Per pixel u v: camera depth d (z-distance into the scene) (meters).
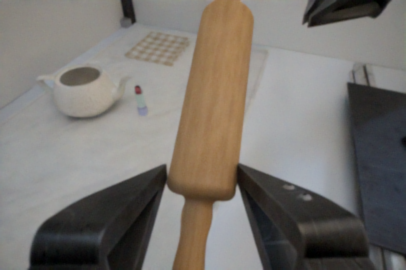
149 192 0.109
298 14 0.681
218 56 0.149
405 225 0.320
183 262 0.120
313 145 0.477
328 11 0.179
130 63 0.679
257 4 0.700
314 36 0.706
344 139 0.490
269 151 0.464
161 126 0.505
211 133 0.131
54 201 0.382
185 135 0.135
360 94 0.523
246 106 0.557
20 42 0.539
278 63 0.697
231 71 0.147
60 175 0.416
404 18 0.604
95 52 0.721
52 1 0.586
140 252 0.099
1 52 0.507
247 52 0.161
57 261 0.065
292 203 0.081
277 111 0.548
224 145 0.131
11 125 0.498
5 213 0.366
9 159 0.437
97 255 0.065
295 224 0.070
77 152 0.452
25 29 0.542
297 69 0.676
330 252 0.066
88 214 0.074
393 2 0.590
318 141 0.485
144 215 0.113
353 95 0.520
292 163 0.445
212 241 0.344
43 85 0.510
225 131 0.134
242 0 0.707
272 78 0.642
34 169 0.423
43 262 0.065
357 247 0.067
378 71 0.677
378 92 0.530
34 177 0.412
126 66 0.668
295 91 0.603
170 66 0.671
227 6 0.163
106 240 0.069
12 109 0.534
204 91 0.141
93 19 0.723
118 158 0.444
